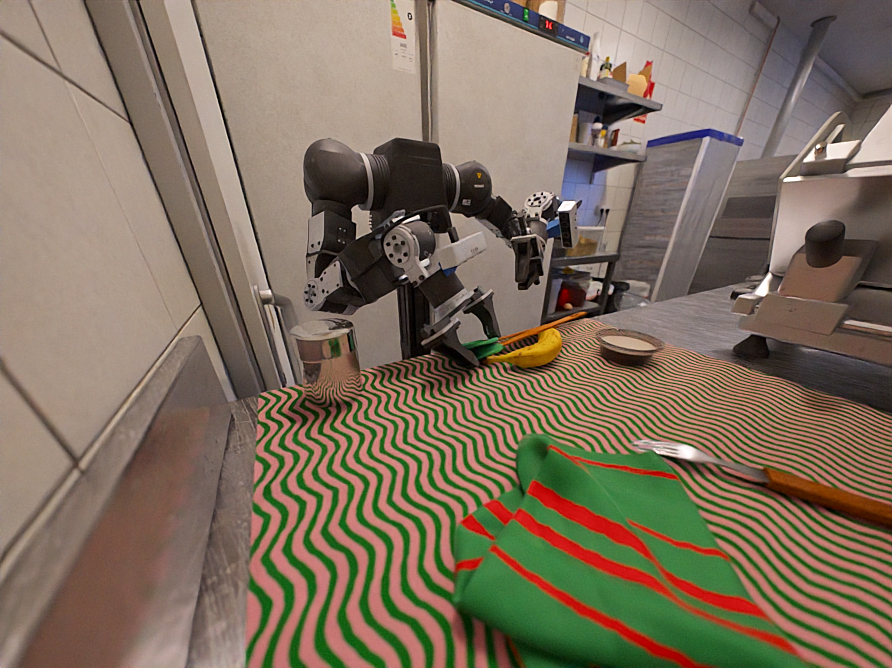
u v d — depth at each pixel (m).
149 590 0.133
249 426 0.315
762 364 0.459
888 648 0.153
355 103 0.944
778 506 0.229
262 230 0.953
